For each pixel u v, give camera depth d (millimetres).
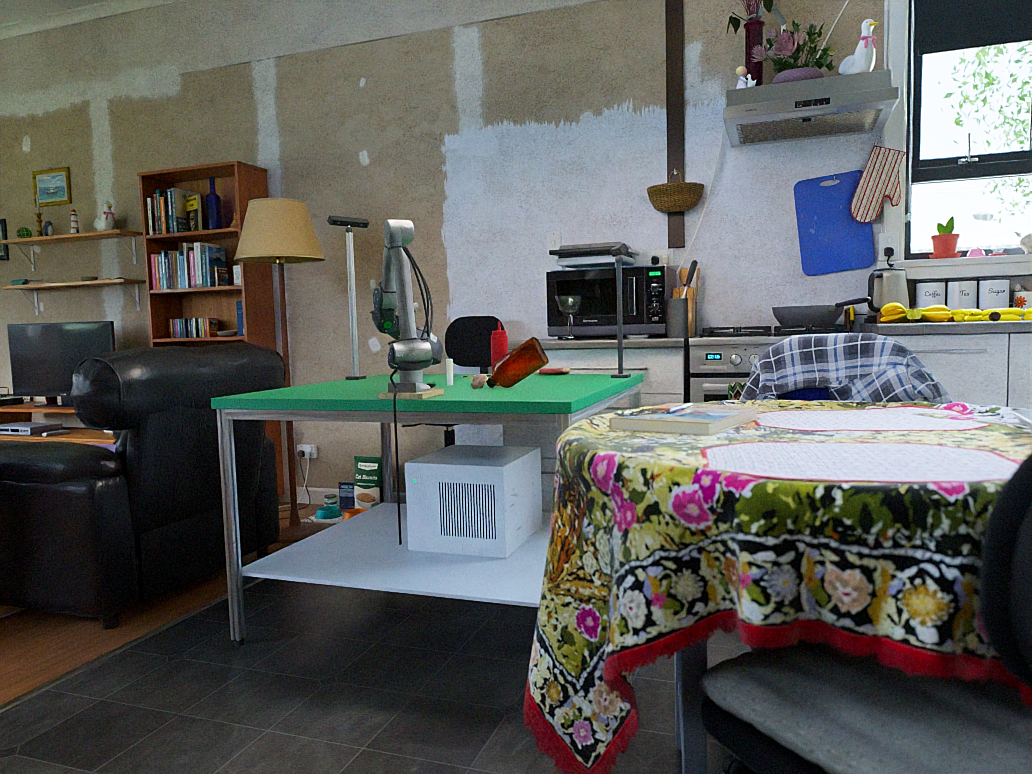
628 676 1122
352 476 4106
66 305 4694
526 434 3103
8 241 4578
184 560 2733
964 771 775
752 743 932
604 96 3463
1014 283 2979
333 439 4125
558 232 3585
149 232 4124
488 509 2385
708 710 1019
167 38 4254
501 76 3619
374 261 3941
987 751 811
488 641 2298
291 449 3514
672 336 3001
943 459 1076
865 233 3139
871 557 863
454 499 2423
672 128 3358
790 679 988
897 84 3047
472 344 3657
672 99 3346
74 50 4488
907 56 3043
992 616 663
